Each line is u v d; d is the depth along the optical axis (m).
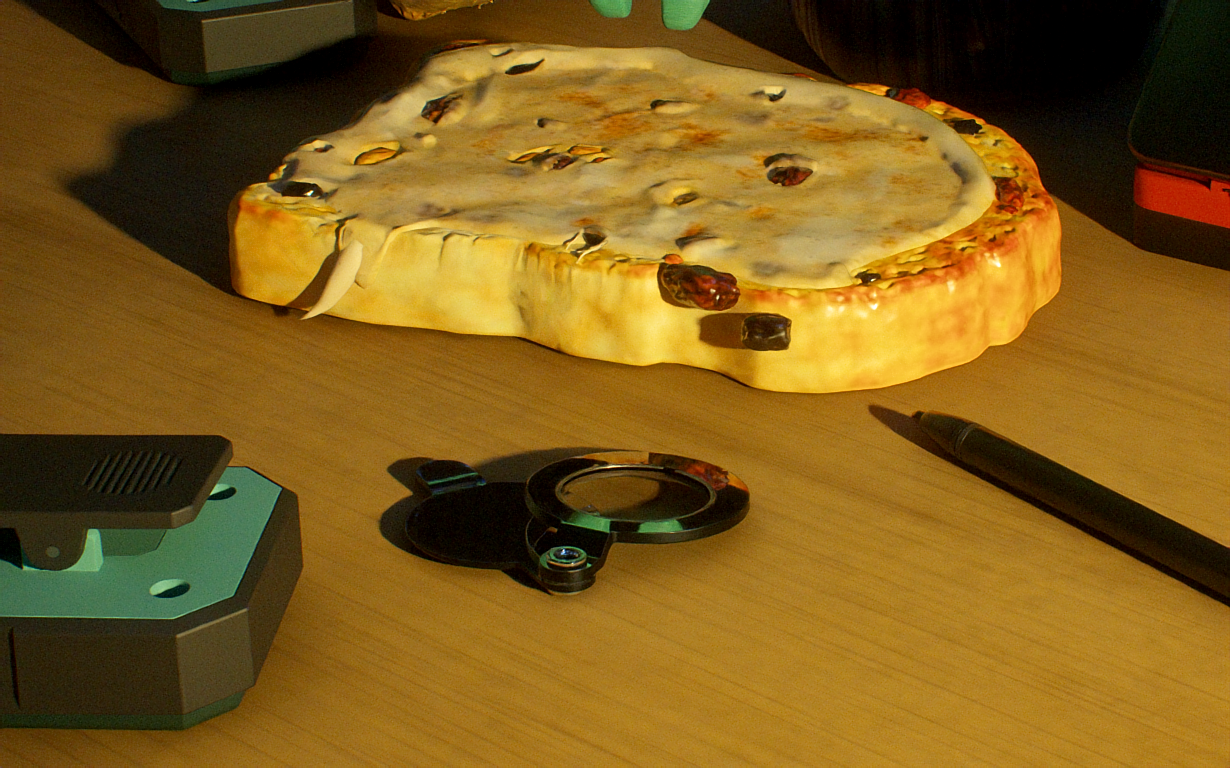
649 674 0.370
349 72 0.590
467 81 0.531
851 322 0.442
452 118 0.510
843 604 0.386
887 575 0.393
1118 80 0.580
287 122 0.563
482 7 0.629
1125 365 0.455
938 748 0.353
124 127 0.561
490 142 0.500
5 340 0.469
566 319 0.457
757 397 0.446
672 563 0.397
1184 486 0.416
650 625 0.382
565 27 0.616
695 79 0.527
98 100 0.576
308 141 0.500
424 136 0.501
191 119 0.565
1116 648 0.375
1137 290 0.482
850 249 0.455
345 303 0.471
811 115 0.511
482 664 0.373
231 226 0.478
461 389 0.450
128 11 0.601
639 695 0.365
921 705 0.362
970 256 0.455
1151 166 0.490
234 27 0.576
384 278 0.466
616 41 0.607
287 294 0.476
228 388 0.451
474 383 0.452
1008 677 0.368
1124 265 0.492
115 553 0.367
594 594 0.389
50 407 0.446
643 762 0.351
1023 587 0.390
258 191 0.481
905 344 0.446
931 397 0.445
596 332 0.455
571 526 0.394
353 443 0.433
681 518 0.398
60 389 0.451
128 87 0.583
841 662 0.372
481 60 0.536
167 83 0.585
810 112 0.513
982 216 0.469
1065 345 0.462
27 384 0.453
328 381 0.453
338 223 0.469
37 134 0.558
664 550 0.401
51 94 0.580
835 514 0.410
